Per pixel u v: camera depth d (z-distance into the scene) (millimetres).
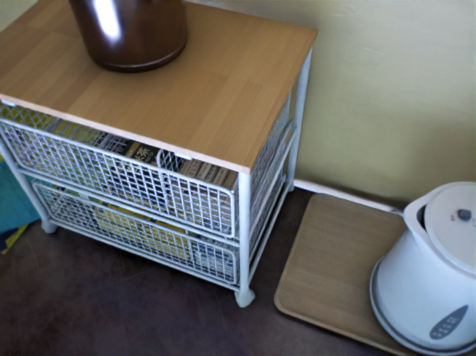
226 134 462
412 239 549
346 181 806
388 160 730
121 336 666
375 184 784
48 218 760
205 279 719
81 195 747
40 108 496
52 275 727
